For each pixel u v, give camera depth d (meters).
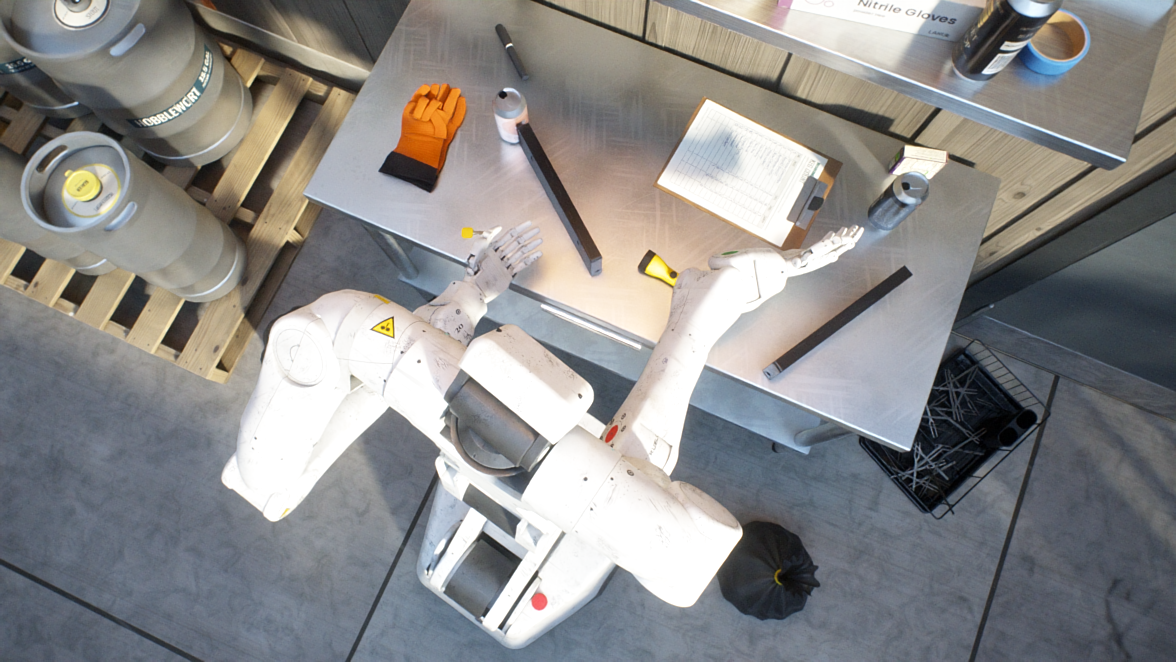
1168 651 2.115
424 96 1.526
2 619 2.173
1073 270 1.729
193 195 2.361
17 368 2.345
